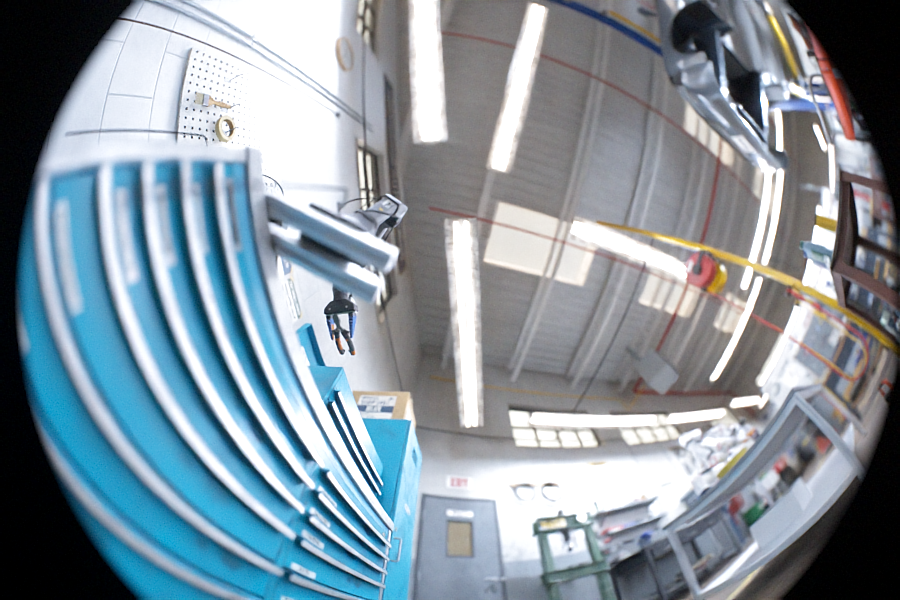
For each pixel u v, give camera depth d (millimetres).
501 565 1755
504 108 2195
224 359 289
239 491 220
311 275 1450
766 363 4729
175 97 320
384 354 2850
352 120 1936
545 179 4251
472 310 2361
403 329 3890
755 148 1071
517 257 5084
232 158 282
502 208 4735
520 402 4587
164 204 172
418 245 4648
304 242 449
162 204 168
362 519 577
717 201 4149
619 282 4475
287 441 403
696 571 869
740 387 5627
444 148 4044
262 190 369
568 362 5677
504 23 3043
